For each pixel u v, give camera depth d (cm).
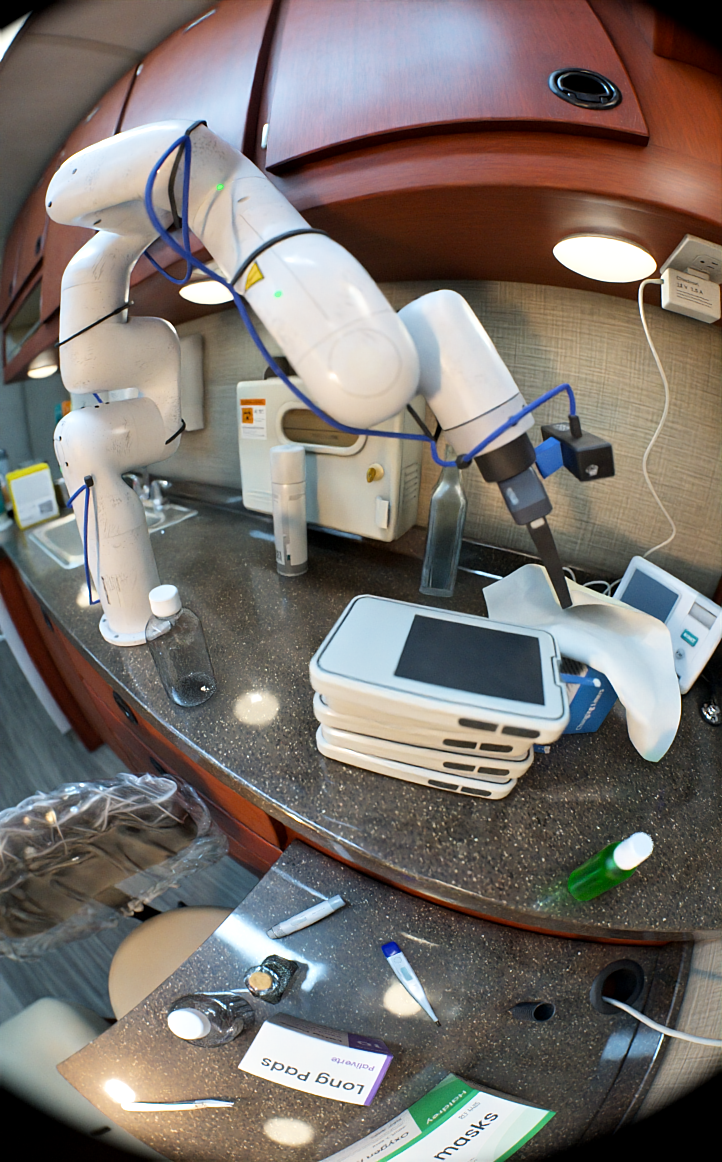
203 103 19.5
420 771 27.8
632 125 7.2
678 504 43.0
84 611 50.0
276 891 30.7
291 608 54.1
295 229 18.4
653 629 30.3
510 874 20.1
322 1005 17.7
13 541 74.7
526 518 25.9
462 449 28.2
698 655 32.3
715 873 12.7
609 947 18.2
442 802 27.1
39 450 174.2
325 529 78.8
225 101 18.8
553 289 40.6
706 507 40.2
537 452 28.1
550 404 49.0
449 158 17.9
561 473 52.4
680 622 35.7
